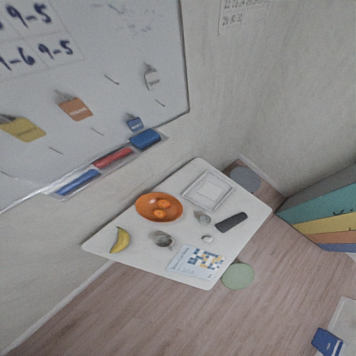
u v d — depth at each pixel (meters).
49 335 0.983
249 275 1.358
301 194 1.681
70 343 1.033
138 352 1.233
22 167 0.312
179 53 0.382
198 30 0.382
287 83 0.897
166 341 1.342
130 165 0.568
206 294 1.545
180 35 0.350
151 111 0.451
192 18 0.351
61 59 0.245
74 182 0.399
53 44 0.227
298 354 2.196
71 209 0.505
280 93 0.965
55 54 0.236
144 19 0.283
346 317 2.473
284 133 1.228
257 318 1.852
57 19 0.213
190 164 0.884
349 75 0.751
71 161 0.381
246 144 1.528
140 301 1.255
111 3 0.239
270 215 2.004
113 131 0.408
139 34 0.295
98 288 1.122
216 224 0.941
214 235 0.950
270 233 1.996
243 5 0.416
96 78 0.297
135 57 0.319
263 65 0.727
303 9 0.620
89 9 0.228
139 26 0.286
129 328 1.209
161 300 1.336
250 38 0.534
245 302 1.775
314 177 1.553
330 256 2.657
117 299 1.177
